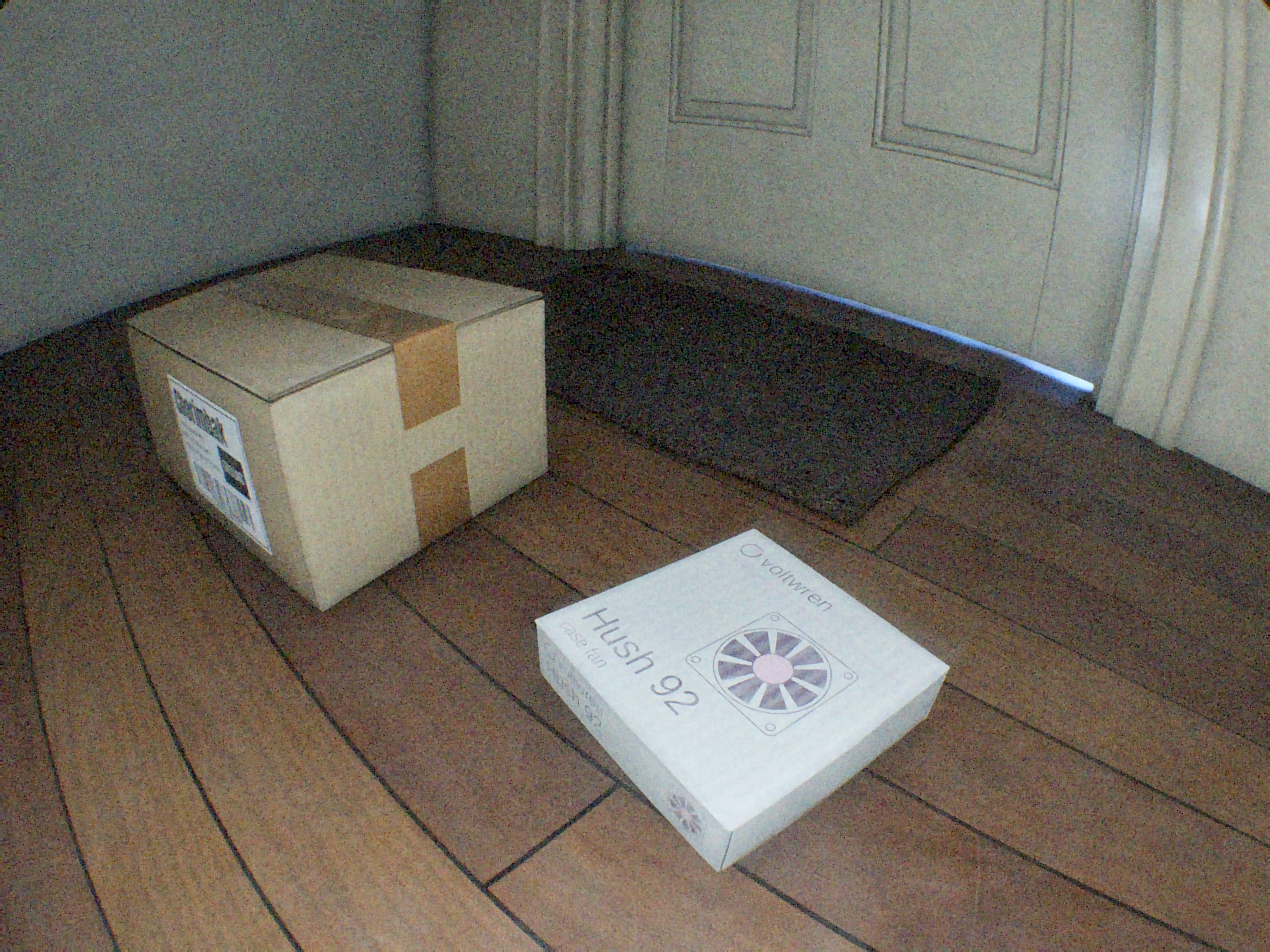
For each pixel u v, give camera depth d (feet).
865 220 3.071
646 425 2.009
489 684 1.188
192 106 3.239
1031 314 2.675
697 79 3.367
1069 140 2.224
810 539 1.601
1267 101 1.355
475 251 4.076
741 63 3.151
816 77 2.902
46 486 1.651
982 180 2.587
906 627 1.339
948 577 1.481
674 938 0.789
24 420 2.064
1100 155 2.154
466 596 1.389
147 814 0.836
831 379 2.410
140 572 1.360
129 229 3.282
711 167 3.537
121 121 2.913
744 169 3.406
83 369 2.523
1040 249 2.529
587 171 3.830
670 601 1.204
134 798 0.855
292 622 1.280
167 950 0.643
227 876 0.781
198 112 3.292
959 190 2.683
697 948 0.775
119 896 0.691
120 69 2.732
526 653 1.261
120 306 3.436
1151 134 1.786
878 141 2.857
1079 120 2.151
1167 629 1.289
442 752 1.050
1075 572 1.492
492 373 1.520
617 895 0.847
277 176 3.935
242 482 1.299
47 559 1.353
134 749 0.941
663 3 3.251
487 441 1.580
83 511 1.552
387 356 1.261
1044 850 0.858
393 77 4.218
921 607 1.393
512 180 4.257
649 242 4.039
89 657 1.104
